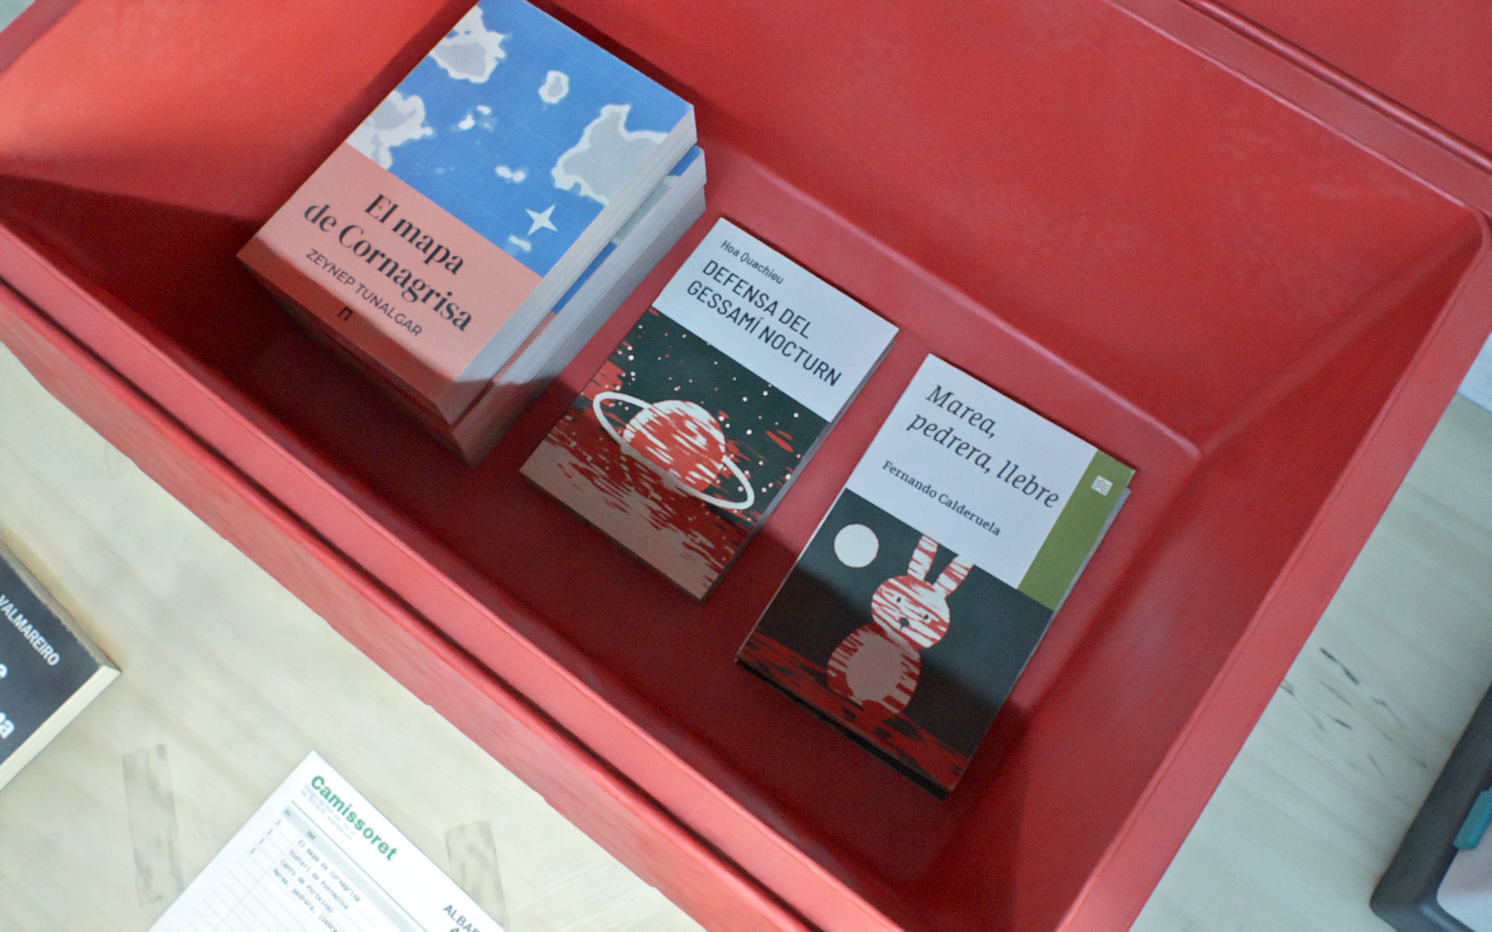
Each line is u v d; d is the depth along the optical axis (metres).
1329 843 0.655
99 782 0.683
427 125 0.688
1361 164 0.502
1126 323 0.679
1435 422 0.459
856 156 0.720
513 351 0.678
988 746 0.672
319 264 0.662
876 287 0.761
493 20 0.710
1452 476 0.718
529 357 0.691
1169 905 0.647
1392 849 0.653
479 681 0.432
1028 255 0.688
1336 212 0.529
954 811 0.661
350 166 0.681
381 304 0.654
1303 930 0.641
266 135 0.665
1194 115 0.538
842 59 0.661
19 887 0.666
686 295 0.741
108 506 0.735
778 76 0.708
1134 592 0.651
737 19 0.691
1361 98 0.500
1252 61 0.511
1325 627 0.692
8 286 0.493
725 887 0.412
